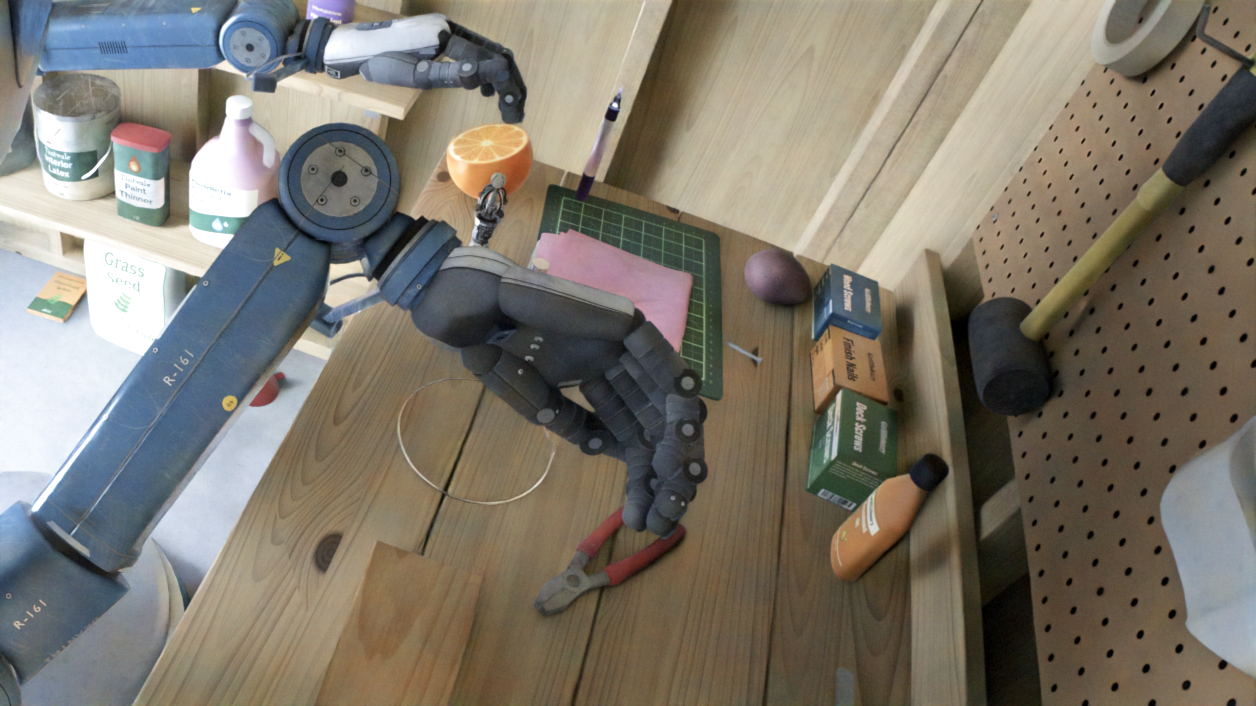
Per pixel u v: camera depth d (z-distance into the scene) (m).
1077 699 0.492
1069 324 0.627
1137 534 0.485
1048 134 0.732
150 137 1.567
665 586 0.734
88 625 0.613
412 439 0.813
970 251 0.900
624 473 0.804
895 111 1.170
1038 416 0.637
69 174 1.686
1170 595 0.441
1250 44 0.474
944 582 0.690
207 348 0.570
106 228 1.691
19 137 1.734
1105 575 0.504
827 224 1.346
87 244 1.907
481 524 0.762
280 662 0.679
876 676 0.691
